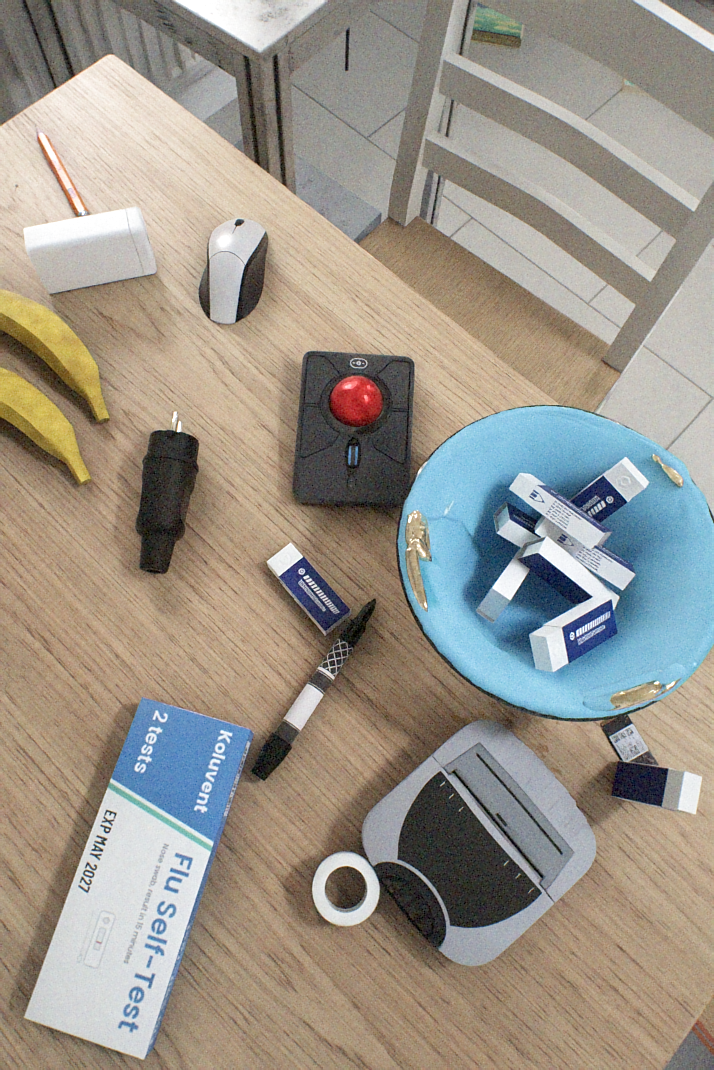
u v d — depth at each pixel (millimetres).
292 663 570
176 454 582
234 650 573
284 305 676
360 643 576
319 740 552
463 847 493
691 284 1603
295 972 503
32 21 977
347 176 1679
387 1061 486
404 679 568
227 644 574
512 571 535
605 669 499
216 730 530
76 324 665
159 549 570
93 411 625
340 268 690
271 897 518
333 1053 487
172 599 585
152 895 494
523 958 508
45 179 718
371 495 598
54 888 516
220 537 602
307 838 530
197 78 1623
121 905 492
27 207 706
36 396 610
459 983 502
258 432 634
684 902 521
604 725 560
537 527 537
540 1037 492
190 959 504
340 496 598
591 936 513
